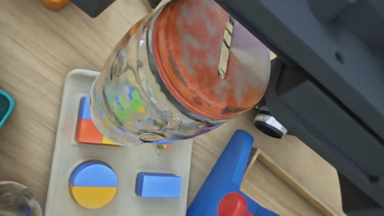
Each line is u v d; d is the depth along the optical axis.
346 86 0.053
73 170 0.365
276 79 0.066
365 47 0.061
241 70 0.149
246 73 0.151
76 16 0.380
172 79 0.135
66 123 0.367
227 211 0.309
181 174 0.426
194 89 0.133
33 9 0.360
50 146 0.370
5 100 0.346
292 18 0.051
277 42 0.051
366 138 0.061
